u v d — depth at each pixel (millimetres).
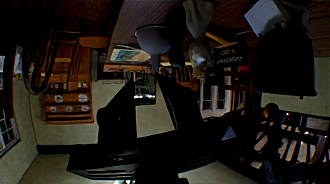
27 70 294
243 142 73
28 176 1321
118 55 591
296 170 146
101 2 509
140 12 214
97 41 1132
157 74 150
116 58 668
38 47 364
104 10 591
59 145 2570
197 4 164
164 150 98
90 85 2775
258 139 3514
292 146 2427
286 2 90
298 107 1144
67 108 2635
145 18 240
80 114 2674
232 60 332
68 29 1562
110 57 647
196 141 87
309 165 122
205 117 5599
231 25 237
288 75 102
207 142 95
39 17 995
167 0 174
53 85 2265
